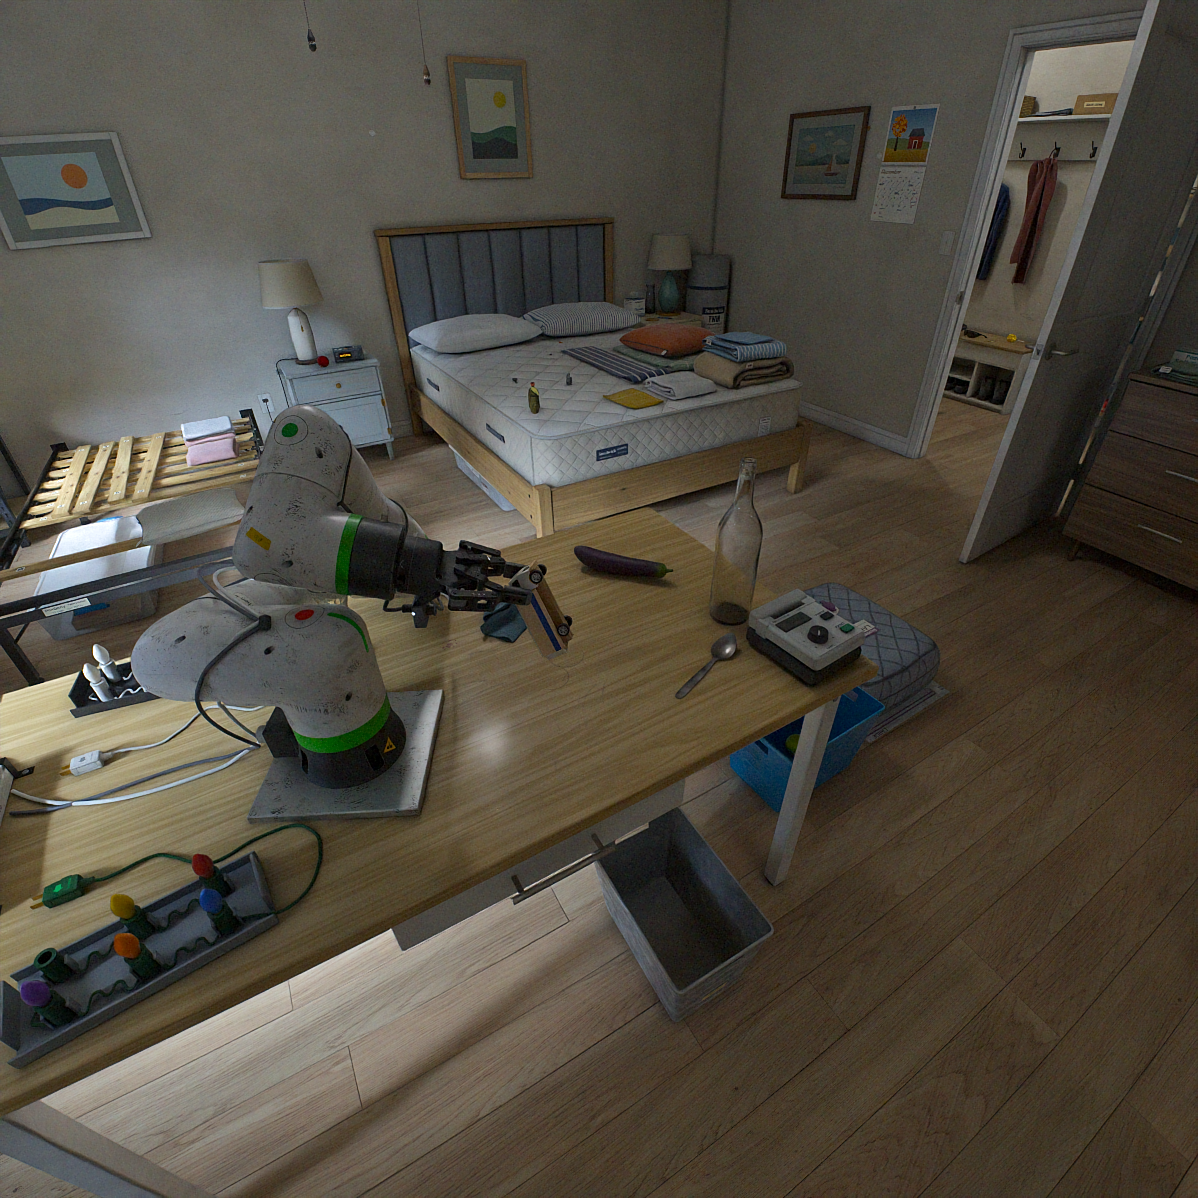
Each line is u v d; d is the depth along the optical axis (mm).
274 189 3168
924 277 3335
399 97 3241
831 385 4122
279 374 3561
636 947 1277
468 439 3146
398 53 3140
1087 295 2169
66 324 2995
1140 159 1937
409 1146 1075
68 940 681
